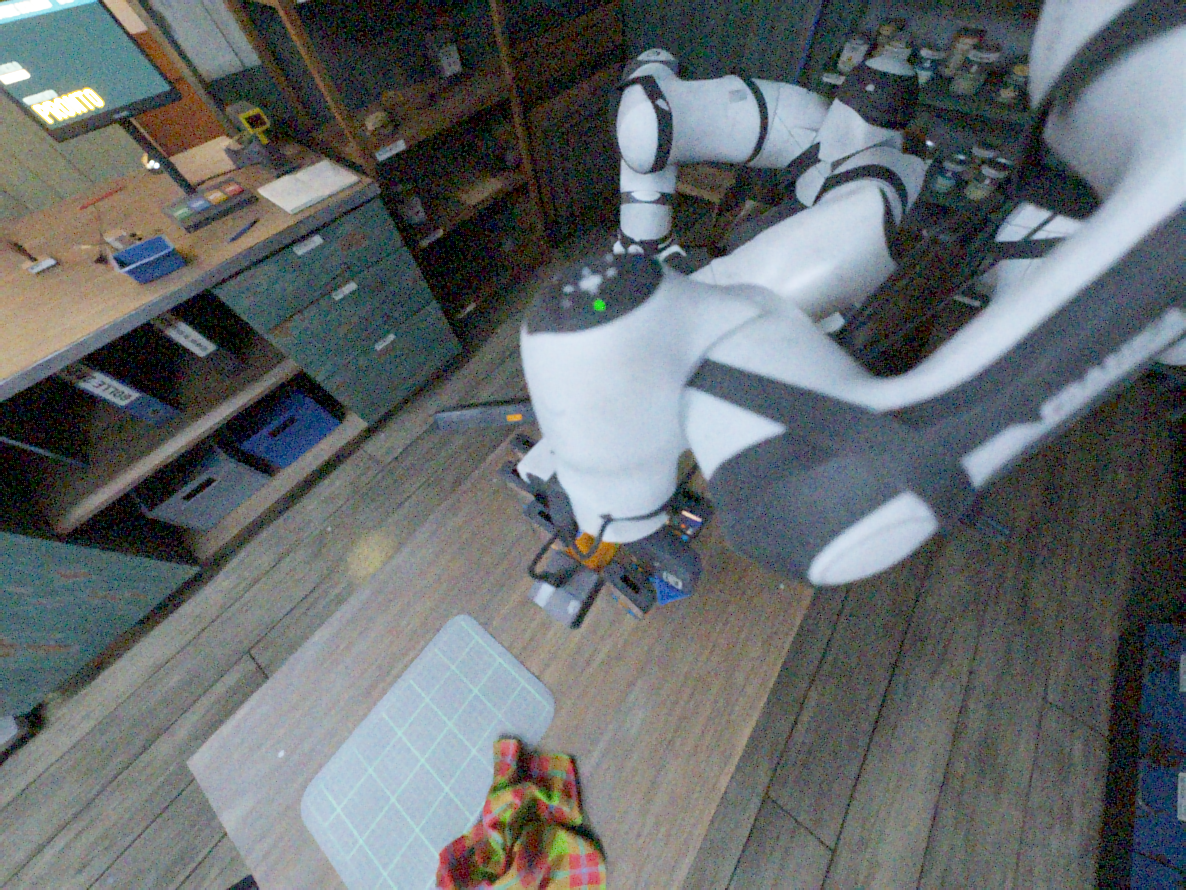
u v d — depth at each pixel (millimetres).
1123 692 1245
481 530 659
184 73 1244
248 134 1305
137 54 997
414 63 1661
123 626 1336
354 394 1598
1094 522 1547
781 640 564
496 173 1979
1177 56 114
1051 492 1614
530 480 307
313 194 1192
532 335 169
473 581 618
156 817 1178
